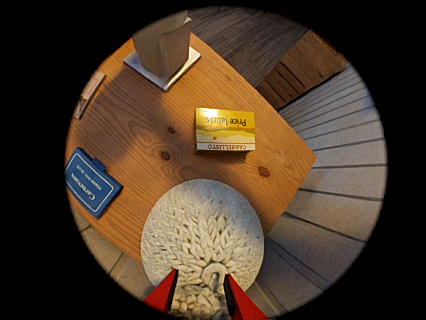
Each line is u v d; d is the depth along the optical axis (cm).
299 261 25.8
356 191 25.6
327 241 23.9
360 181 26.2
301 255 26.0
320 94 79.9
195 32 120.5
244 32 134.9
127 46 24.3
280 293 23.1
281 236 33.7
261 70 137.1
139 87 25.0
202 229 13.3
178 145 26.6
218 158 28.5
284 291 22.9
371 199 22.1
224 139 24.4
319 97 78.0
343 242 21.8
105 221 22.4
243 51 132.9
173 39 18.3
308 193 37.6
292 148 33.5
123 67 24.2
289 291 22.2
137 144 24.6
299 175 33.6
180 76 26.6
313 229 28.8
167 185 25.7
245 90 30.9
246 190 29.8
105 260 19.1
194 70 28.0
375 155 26.2
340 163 34.2
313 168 42.7
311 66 83.4
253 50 136.2
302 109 88.0
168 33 16.6
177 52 21.8
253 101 31.3
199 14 122.4
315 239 26.2
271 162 31.7
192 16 120.3
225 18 130.0
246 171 30.0
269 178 31.4
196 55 27.2
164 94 26.2
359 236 19.4
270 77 112.1
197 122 23.3
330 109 57.6
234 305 7.1
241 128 25.2
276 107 135.0
